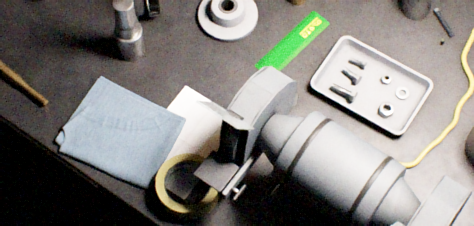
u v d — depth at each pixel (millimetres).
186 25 1863
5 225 2637
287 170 1549
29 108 1785
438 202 1473
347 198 1515
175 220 1692
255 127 1558
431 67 1825
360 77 1795
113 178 1726
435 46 1845
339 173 1519
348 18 1871
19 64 1825
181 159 1701
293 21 1868
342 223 1547
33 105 1788
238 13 1828
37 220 2643
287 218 1652
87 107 1773
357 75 1794
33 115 1779
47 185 2473
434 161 1742
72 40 1848
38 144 1833
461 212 1700
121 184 1721
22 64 1825
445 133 1757
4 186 2677
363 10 1879
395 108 1787
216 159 1618
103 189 1905
